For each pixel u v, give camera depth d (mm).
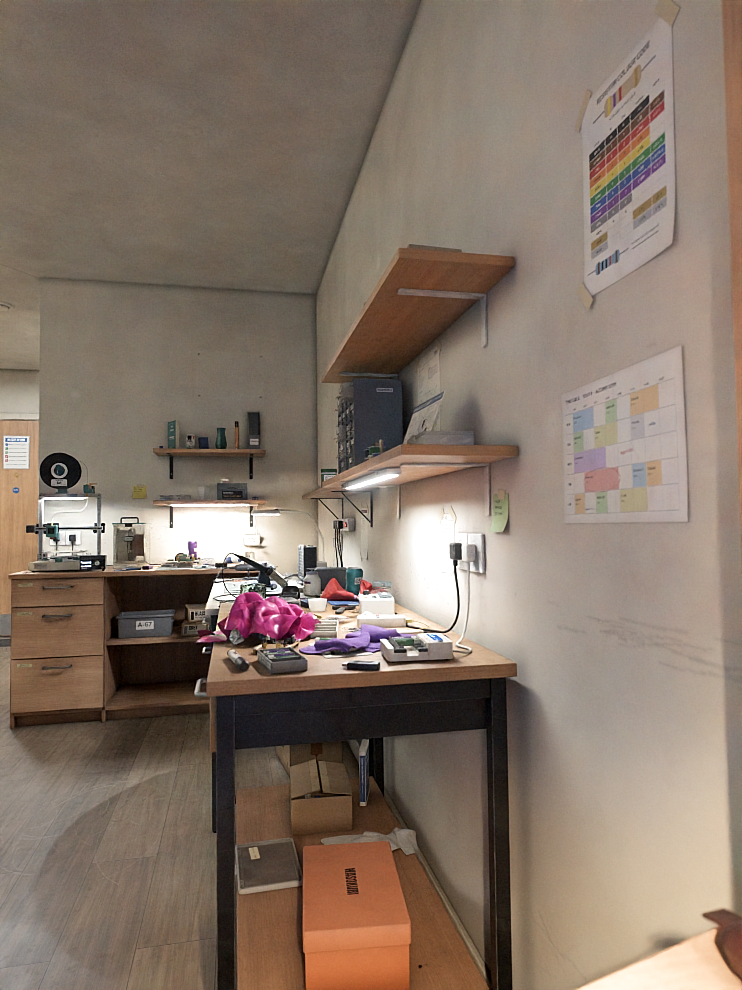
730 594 705
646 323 847
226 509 4060
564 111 1055
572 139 1030
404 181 2041
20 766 2777
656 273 827
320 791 2050
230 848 1087
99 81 2177
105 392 3941
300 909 1454
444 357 1660
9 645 5578
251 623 1422
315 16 1909
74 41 1996
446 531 1645
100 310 3955
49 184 2829
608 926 938
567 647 1051
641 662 860
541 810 1143
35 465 6150
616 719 917
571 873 1041
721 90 716
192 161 2664
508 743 1279
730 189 549
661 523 819
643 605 856
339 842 1751
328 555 3718
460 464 1352
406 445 1176
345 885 1333
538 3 1143
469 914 1496
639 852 866
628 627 888
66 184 2831
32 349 5462
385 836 1765
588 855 991
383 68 2131
